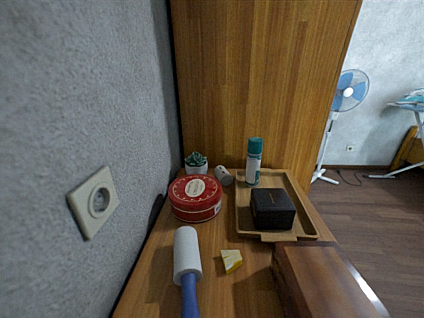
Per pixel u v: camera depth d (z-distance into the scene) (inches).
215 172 26.16
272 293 13.01
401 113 83.07
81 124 9.80
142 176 17.28
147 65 17.99
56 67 8.40
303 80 25.84
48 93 8.03
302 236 16.27
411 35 70.96
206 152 31.75
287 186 24.30
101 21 11.38
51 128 8.15
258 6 22.54
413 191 78.92
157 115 20.93
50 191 8.16
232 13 22.97
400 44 72.23
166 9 23.67
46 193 7.99
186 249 13.97
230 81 26.47
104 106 11.63
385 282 46.17
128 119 14.58
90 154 10.48
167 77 24.34
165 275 14.23
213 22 23.49
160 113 21.90
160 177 22.25
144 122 17.53
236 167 32.71
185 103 28.26
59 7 8.66
